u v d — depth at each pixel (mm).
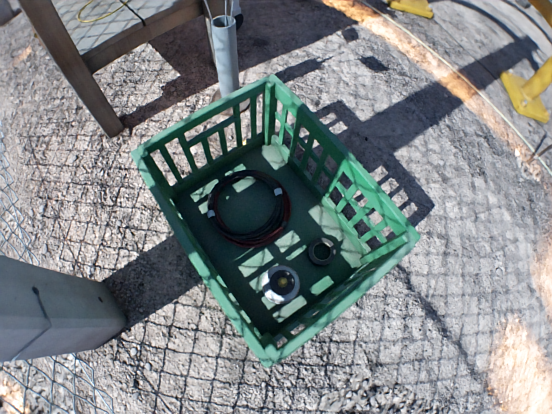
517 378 516
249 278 584
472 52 952
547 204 710
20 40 879
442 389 516
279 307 566
